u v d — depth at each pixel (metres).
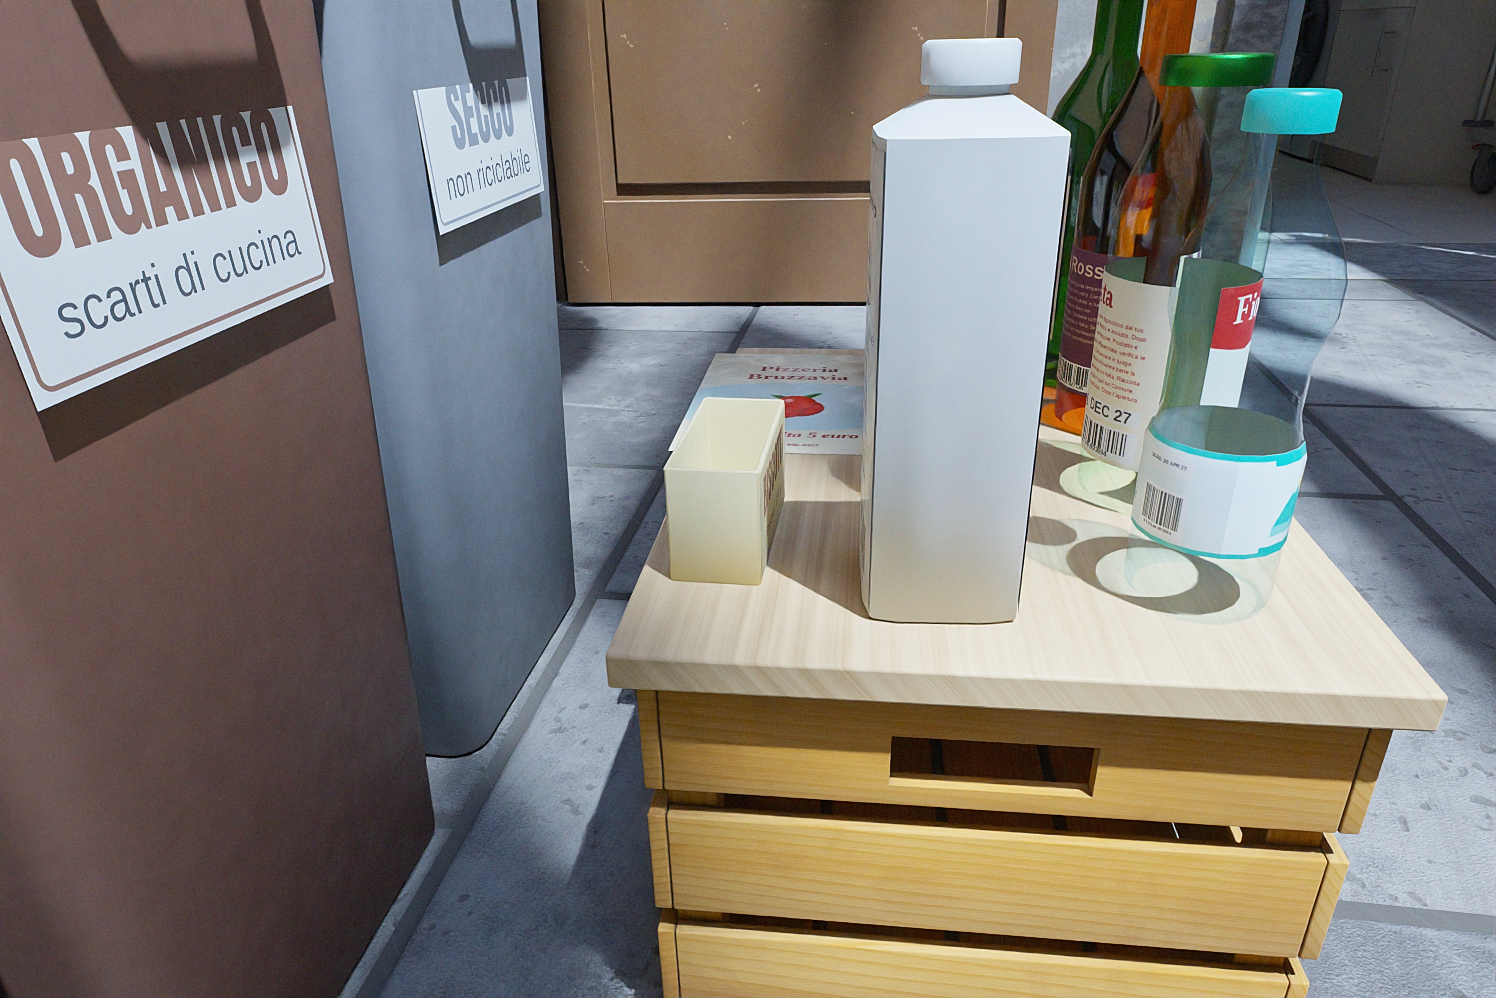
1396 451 1.247
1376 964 0.573
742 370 0.773
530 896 0.633
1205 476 0.406
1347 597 0.451
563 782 0.729
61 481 0.347
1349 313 1.833
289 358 0.474
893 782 0.449
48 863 0.370
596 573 1.013
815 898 0.485
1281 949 0.463
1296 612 0.440
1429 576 0.969
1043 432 0.642
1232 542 0.413
